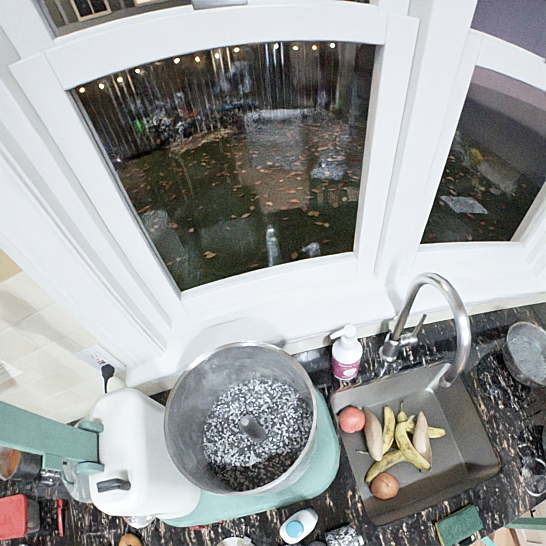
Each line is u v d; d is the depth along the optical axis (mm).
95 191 237
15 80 91
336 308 606
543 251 648
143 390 635
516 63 205
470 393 742
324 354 747
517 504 604
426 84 229
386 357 744
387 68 217
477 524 558
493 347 795
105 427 348
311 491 513
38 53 86
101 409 359
